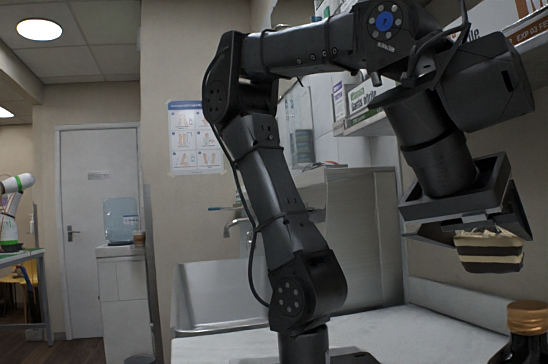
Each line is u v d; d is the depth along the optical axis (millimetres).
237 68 489
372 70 342
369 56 344
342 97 931
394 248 842
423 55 320
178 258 2096
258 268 1848
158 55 2159
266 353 587
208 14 2254
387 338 606
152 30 2161
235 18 2294
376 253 830
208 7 2257
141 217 3608
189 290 1750
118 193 3584
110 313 2269
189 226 2126
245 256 1852
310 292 408
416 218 375
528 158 513
